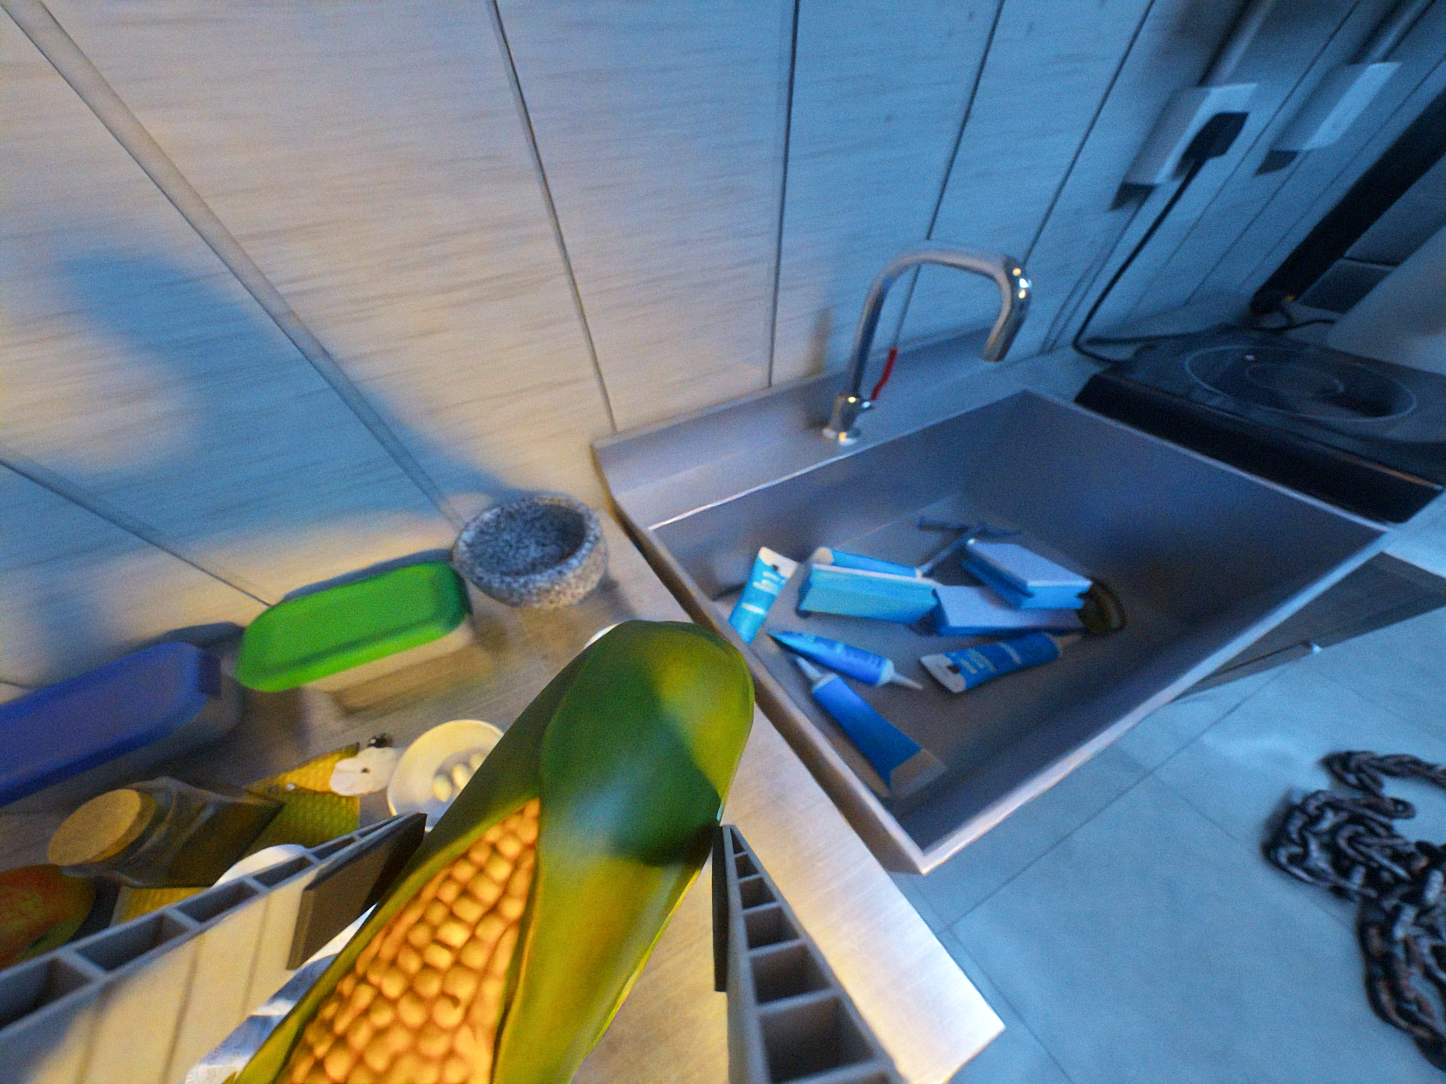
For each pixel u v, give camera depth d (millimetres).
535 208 315
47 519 321
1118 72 443
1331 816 899
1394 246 791
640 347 429
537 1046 71
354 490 407
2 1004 51
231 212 255
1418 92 699
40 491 308
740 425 542
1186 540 573
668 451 520
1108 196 562
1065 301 688
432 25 239
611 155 313
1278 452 503
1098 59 422
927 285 536
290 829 333
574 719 102
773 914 71
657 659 118
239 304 284
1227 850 911
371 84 244
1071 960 816
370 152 262
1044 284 634
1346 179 799
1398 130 756
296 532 411
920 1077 238
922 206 453
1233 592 559
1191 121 488
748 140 343
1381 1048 727
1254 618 388
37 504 313
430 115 262
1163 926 840
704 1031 254
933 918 866
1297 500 473
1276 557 509
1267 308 815
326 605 403
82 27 198
